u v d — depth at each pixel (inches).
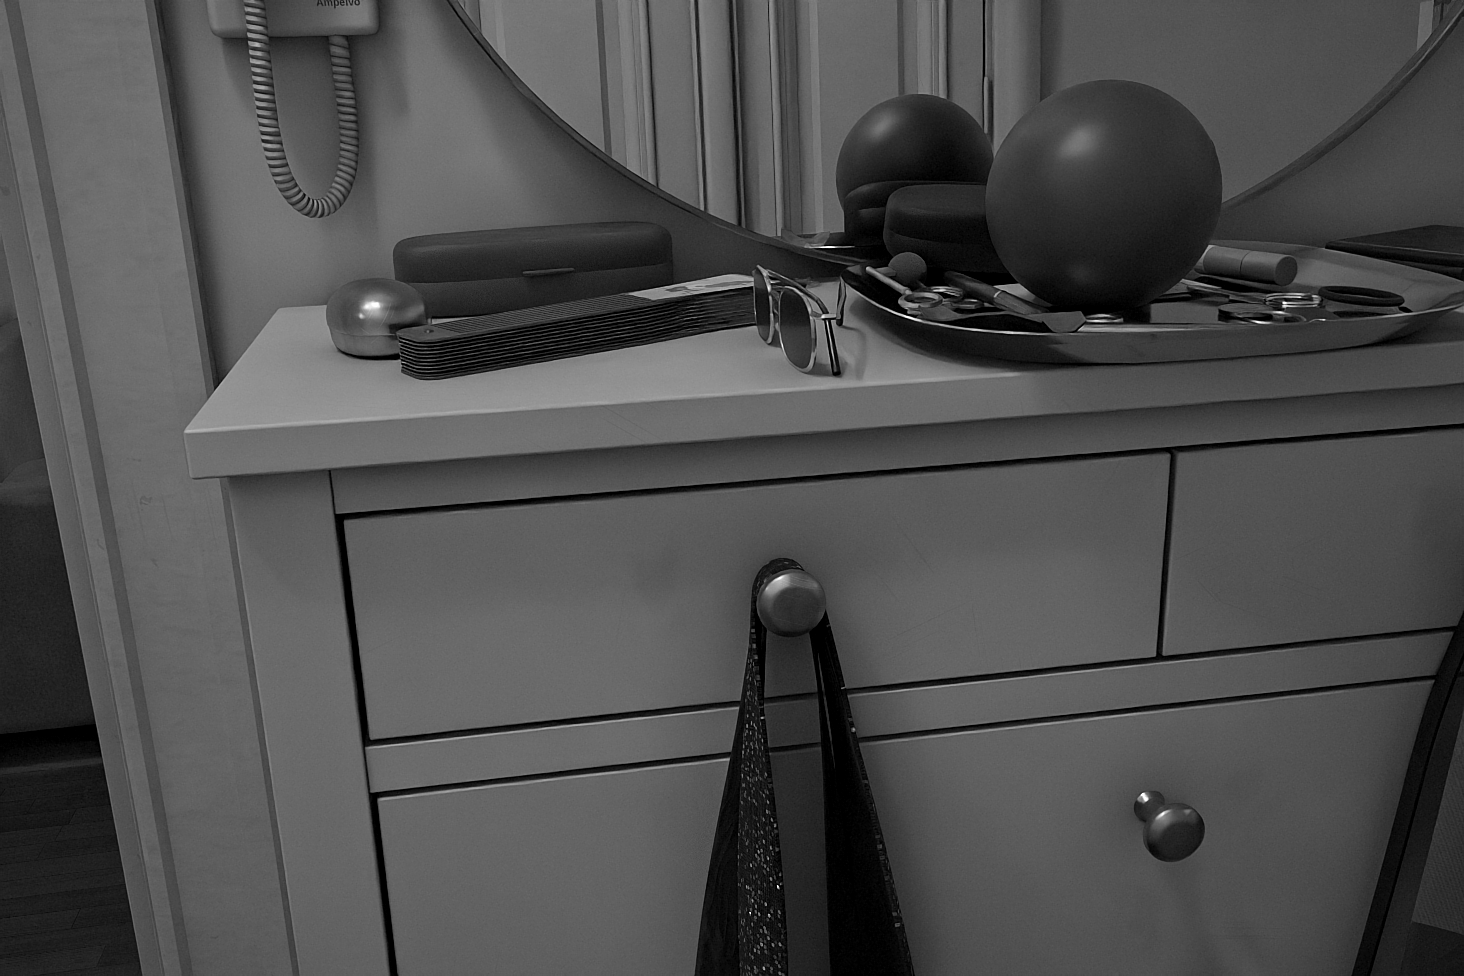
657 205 34.59
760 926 25.36
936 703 26.91
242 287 33.44
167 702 35.76
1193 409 25.96
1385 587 27.92
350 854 25.57
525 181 33.85
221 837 37.04
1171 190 25.97
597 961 27.31
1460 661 28.13
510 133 33.45
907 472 25.48
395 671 24.73
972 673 26.84
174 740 36.10
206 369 33.10
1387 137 37.50
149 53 30.78
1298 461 26.69
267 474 23.19
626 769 26.19
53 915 94.42
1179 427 26.02
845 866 26.41
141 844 37.31
